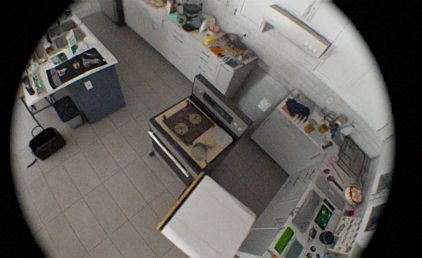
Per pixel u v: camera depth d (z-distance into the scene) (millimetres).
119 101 2594
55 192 1971
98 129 2483
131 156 2403
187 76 3175
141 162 2393
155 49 3549
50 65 1746
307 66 2099
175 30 2650
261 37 2324
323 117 2235
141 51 3441
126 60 3242
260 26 1906
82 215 1935
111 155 2351
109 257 1800
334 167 1852
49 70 1706
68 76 1717
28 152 2093
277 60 2359
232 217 1227
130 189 2200
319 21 1467
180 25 2561
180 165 1618
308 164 2273
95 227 1910
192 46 2620
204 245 1107
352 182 1758
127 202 2121
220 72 2533
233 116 1617
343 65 1542
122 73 3068
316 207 1588
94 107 2309
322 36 1529
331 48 1532
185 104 1840
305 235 1445
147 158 2436
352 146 2100
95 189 2106
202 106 1883
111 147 2401
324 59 1647
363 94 1535
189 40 2588
